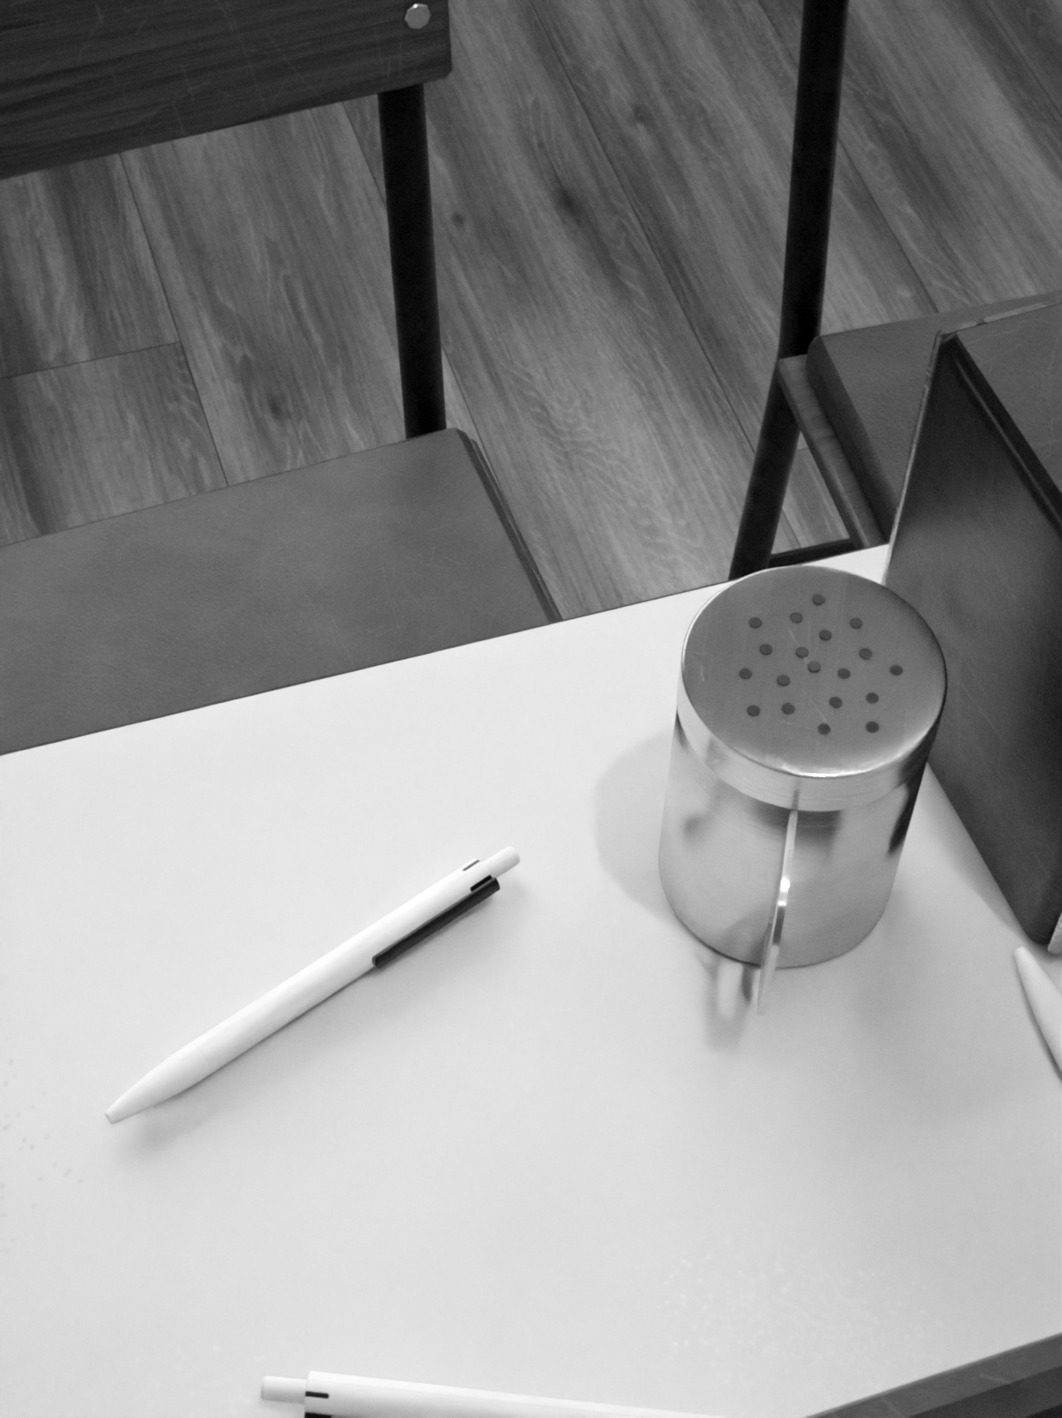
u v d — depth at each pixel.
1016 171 2.020
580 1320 0.654
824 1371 0.647
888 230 1.976
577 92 2.065
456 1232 0.668
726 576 1.762
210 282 1.924
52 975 0.712
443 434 1.204
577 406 1.856
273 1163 0.679
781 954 0.710
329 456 1.821
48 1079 0.692
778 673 0.655
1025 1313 0.658
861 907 0.702
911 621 0.667
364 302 1.915
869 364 1.238
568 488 1.807
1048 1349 0.384
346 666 1.119
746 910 0.695
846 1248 0.668
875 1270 0.664
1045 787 0.679
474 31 2.109
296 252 1.946
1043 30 2.126
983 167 2.022
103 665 1.117
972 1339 0.653
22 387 1.854
